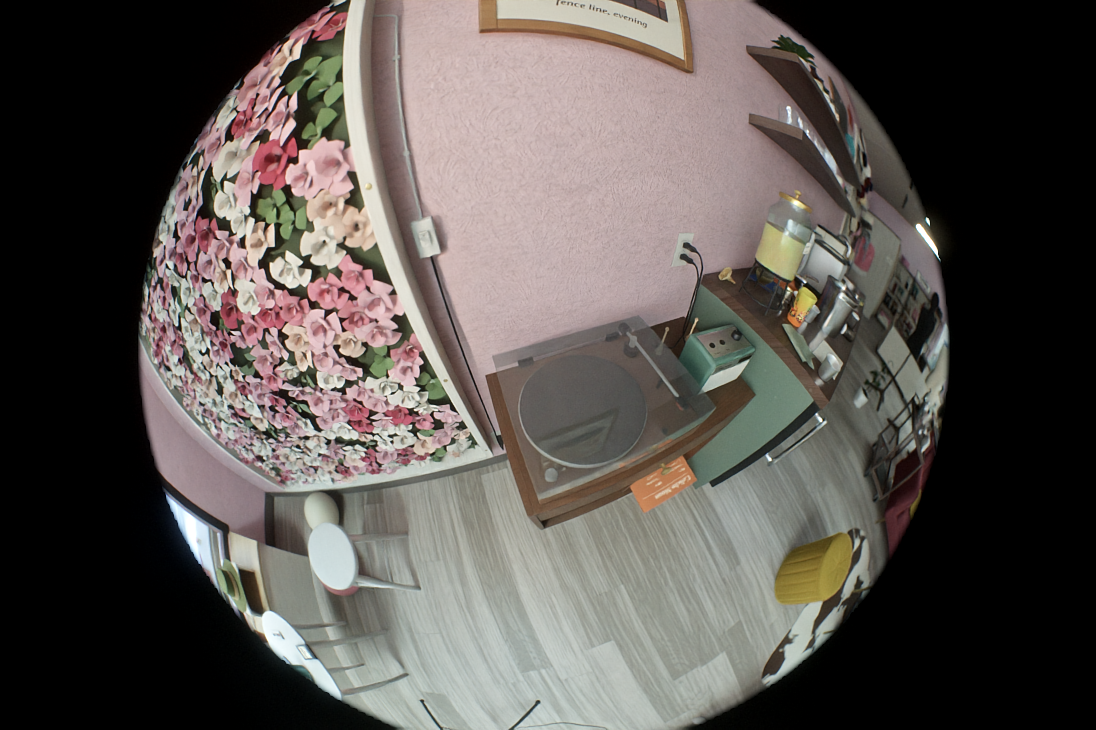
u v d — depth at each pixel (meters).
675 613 0.590
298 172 0.190
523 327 0.668
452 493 1.112
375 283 0.388
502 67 0.233
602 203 0.491
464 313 0.574
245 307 0.249
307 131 0.155
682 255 0.655
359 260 0.374
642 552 0.864
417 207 0.366
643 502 0.912
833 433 1.000
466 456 0.963
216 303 0.193
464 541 0.938
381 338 0.464
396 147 0.281
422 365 0.607
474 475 1.187
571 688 0.333
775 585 0.470
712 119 0.363
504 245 0.494
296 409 0.502
